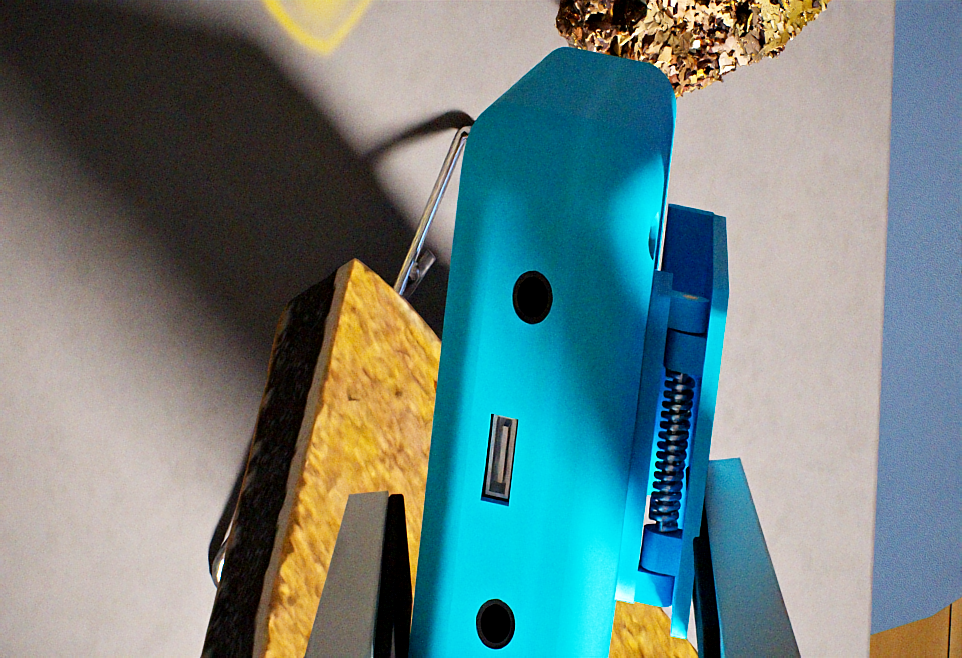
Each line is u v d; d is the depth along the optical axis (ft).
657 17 1.895
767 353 2.141
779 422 2.159
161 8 1.869
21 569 1.904
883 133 2.148
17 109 1.838
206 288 1.924
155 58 1.874
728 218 2.101
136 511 1.934
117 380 1.908
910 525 3.342
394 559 0.907
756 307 2.128
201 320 1.927
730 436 2.141
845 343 2.172
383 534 0.919
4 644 1.909
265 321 1.949
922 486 3.346
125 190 1.883
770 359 2.143
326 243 1.958
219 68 1.896
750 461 2.154
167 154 1.892
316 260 1.957
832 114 2.124
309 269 1.956
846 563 2.215
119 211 1.884
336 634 0.860
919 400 3.333
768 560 0.872
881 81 2.138
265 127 1.919
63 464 1.903
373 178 1.964
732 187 2.097
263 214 1.932
